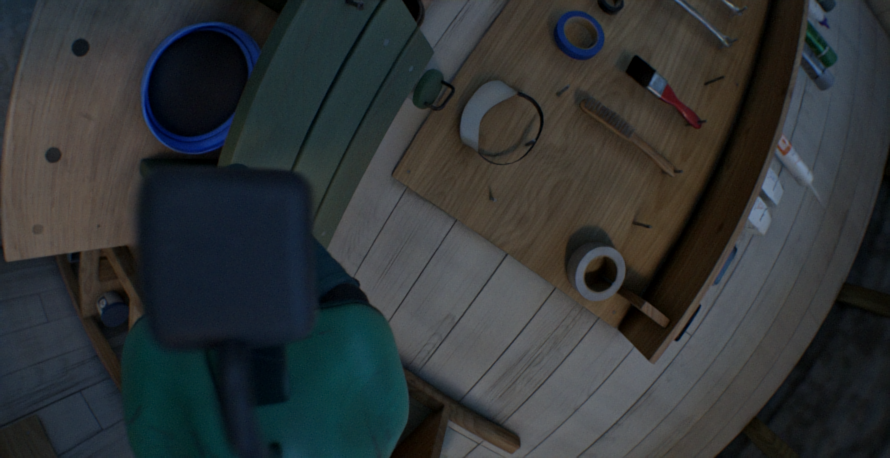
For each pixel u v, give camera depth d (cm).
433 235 65.4
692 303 40.7
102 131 18.8
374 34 23.7
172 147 26.8
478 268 64.1
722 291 52.5
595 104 50.0
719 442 53.5
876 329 24.9
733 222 38.9
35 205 13.7
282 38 16.0
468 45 60.0
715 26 44.5
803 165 35.8
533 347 63.2
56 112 12.9
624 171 54.1
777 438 38.6
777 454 35.5
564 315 61.2
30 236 13.9
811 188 37.0
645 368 58.0
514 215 59.5
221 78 29.9
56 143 14.1
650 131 52.0
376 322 8.7
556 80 55.1
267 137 20.7
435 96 55.7
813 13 28.9
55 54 10.2
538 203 58.3
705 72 47.1
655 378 57.6
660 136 51.6
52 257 51.2
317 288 9.3
